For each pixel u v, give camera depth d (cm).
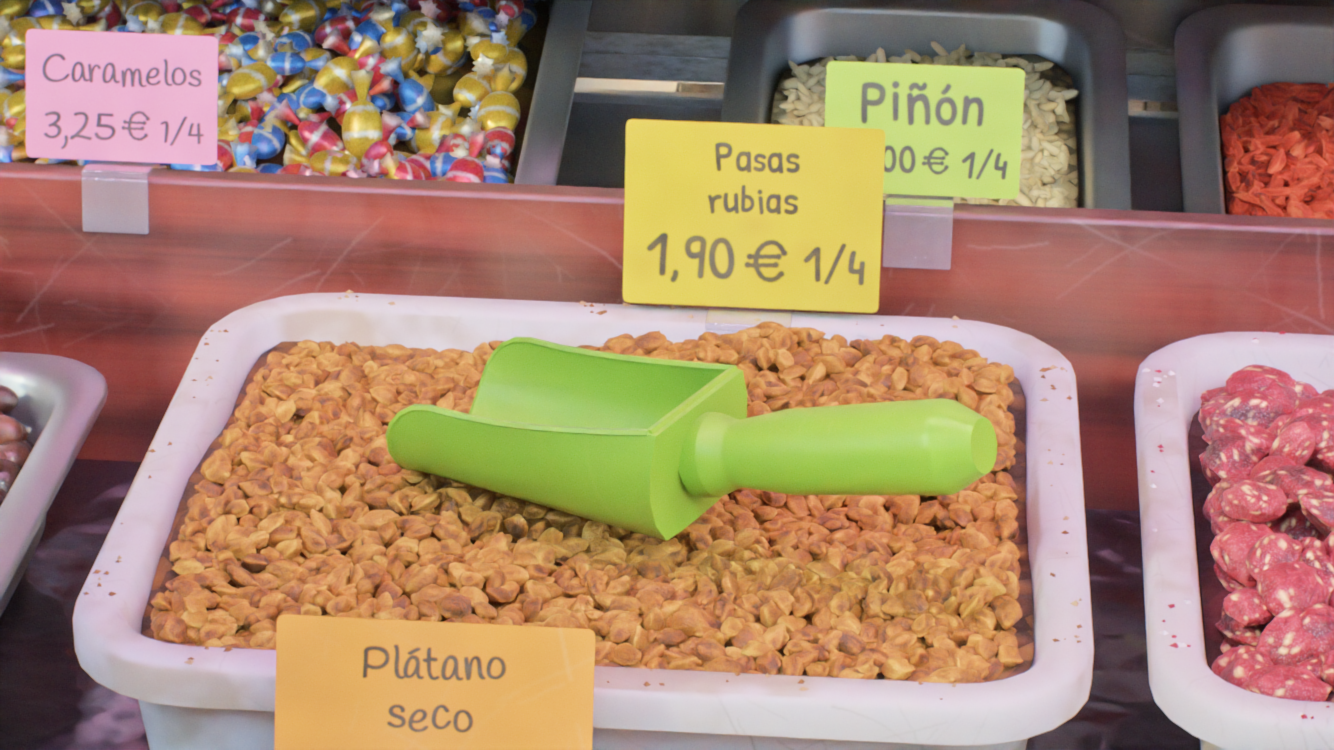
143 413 140.8
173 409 125.1
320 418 125.4
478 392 122.9
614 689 108.0
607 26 168.4
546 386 121.7
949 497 121.1
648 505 113.6
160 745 113.0
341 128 152.9
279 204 137.9
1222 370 131.3
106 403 140.8
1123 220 135.5
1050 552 116.2
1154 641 111.3
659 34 168.0
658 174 131.6
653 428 113.0
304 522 117.2
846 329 132.4
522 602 113.0
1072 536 117.2
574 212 137.1
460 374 128.9
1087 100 156.5
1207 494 124.3
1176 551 116.3
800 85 158.8
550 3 161.7
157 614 113.3
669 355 130.3
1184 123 154.1
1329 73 161.8
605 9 168.1
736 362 129.3
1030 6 162.0
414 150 152.3
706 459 114.2
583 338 133.1
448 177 147.2
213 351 129.6
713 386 116.1
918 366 129.1
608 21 168.3
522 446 115.1
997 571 115.3
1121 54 158.6
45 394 133.0
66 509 137.6
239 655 109.3
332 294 134.5
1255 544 115.7
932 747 109.7
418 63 154.8
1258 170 156.1
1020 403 128.4
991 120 135.9
